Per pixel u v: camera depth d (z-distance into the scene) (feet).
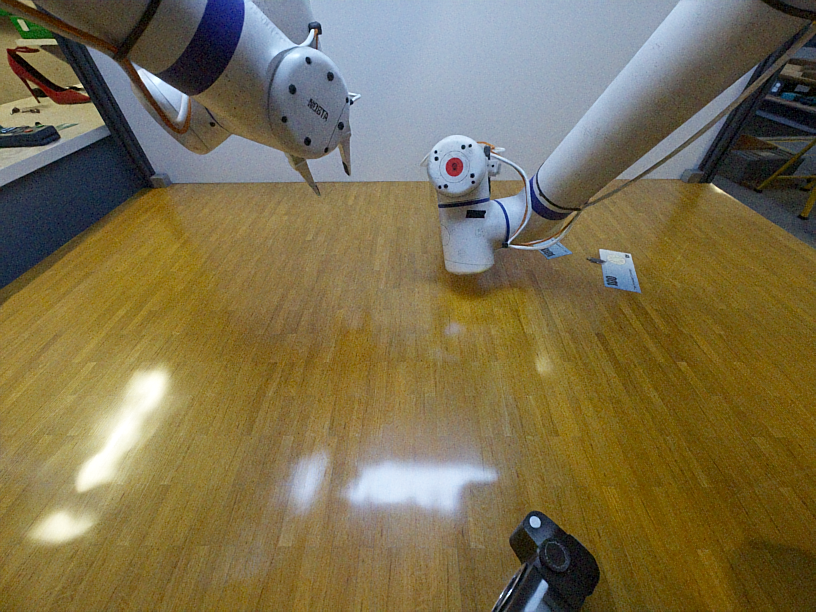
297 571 1.192
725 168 9.313
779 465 1.438
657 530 1.270
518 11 2.695
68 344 1.992
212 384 1.773
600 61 2.918
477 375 1.794
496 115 3.219
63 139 3.113
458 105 3.162
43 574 1.196
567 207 1.805
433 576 1.177
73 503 1.363
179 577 1.184
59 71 7.643
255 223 3.031
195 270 2.519
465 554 1.222
